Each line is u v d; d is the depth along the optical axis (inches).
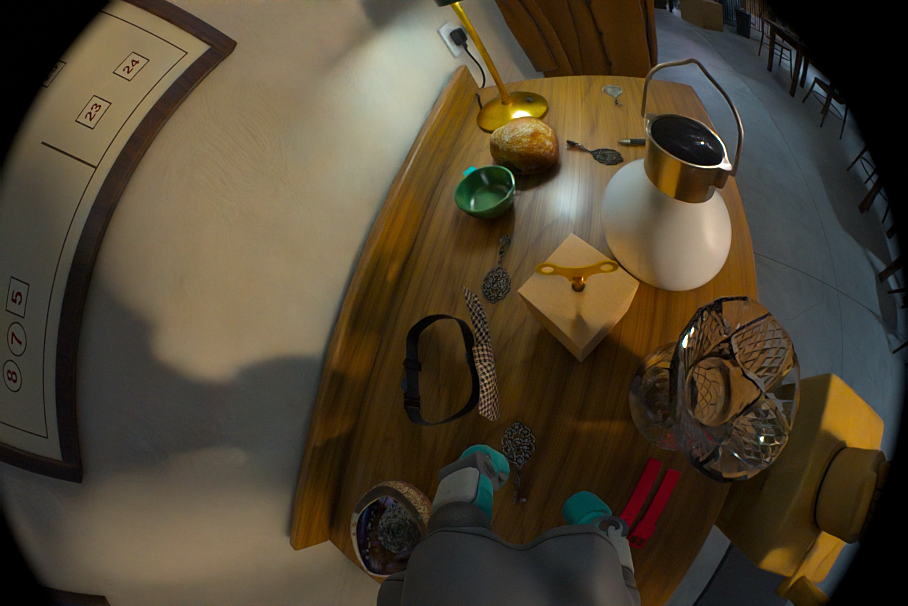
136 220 4.53
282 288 10.60
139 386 5.63
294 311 11.37
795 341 18.45
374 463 12.99
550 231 11.07
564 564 2.11
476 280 12.46
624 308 7.31
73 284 2.58
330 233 11.99
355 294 12.49
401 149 14.11
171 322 6.65
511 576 2.19
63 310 2.32
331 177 11.04
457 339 12.26
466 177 12.59
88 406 3.53
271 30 4.86
